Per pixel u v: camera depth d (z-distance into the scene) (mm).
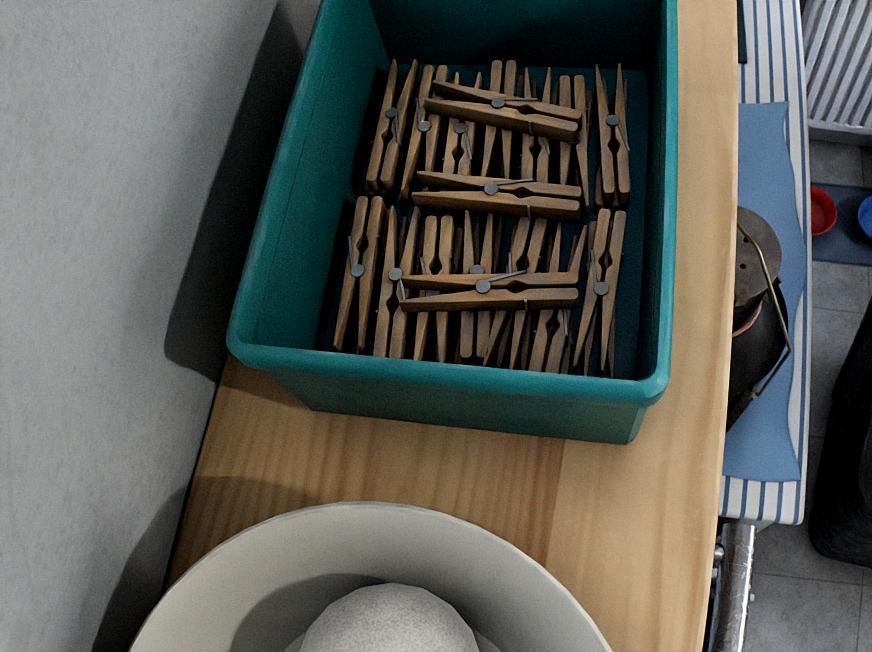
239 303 271
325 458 334
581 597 294
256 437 343
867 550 1363
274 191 288
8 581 229
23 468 233
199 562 263
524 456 319
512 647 278
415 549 272
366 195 375
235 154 348
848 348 1796
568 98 352
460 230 348
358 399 307
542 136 345
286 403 347
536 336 312
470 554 261
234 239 358
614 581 294
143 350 296
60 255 241
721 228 341
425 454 327
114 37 251
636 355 322
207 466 342
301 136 307
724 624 348
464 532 254
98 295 264
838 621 1572
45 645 248
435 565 274
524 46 375
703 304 329
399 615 245
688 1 393
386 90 372
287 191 299
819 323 1833
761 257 596
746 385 736
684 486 303
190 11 294
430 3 357
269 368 272
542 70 385
